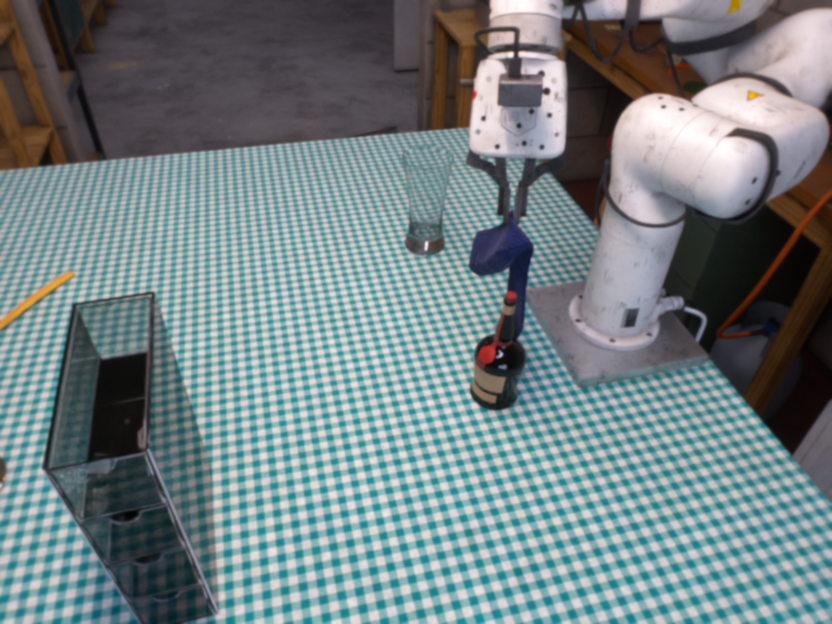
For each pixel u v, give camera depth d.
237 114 3.500
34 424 0.741
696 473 0.709
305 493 0.679
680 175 0.650
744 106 0.692
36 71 2.152
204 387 0.792
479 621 0.579
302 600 0.590
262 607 0.585
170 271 0.974
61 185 1.169
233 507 0.664
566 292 0.926
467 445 0.733
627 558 0.629
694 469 0.713
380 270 0.987
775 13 2.062
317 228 1.074
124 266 0.981
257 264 0.992
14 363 0.816
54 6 2.448
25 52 2.064
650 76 1.776
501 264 0.697
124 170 1.217
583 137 2.852
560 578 0.612
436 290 0.952
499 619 0.581
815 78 0.758
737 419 0.771
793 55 0.771
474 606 0.590
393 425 0.753
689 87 1.685
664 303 0.853
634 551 0.635
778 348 1.464
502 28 0.588
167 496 0.450
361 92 3.778
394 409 0.772
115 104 3.578
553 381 0.813
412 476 0.699
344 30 4.700
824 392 1.982
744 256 1.737
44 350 0.836
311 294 0.938
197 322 0.885
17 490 0.672
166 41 4.439
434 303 0.928
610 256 0.774
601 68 2.062
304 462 0.710
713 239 1.673
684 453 0.730
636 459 0.722
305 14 4.999
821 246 1.310
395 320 0.898
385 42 4.502
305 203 1.136
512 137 0.658
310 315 0.902
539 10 0.621
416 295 0.942
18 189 1.155
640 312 0.811
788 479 0.705
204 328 0.876
